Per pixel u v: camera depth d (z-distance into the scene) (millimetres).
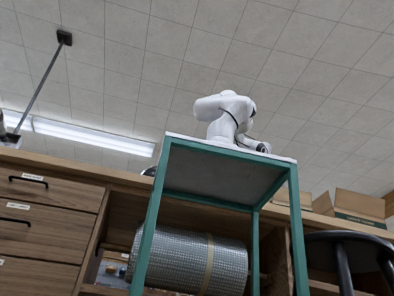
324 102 2935
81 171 1448
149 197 1497
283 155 3595
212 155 1175
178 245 1472
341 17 2328
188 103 3118
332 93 2848
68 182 1431
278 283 1524
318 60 2604
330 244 1132
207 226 1763
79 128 3564
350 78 2712
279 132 3305
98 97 3196
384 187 3859
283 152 3553
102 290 1260
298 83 2796
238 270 1481
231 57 2657
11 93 3301
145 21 2496
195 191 1394
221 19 2414
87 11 2496
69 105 3338
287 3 2281
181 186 1374
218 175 1275
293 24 2392
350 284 1015
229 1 2307
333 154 3490
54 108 3401
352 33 2412
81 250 1298
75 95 3213
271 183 1278
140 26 2533
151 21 2490
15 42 2809
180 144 1105
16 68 3033
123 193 1492
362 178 3770
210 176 1287
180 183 1356
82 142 3819
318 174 3803
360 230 1598
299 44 2510
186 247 1475
